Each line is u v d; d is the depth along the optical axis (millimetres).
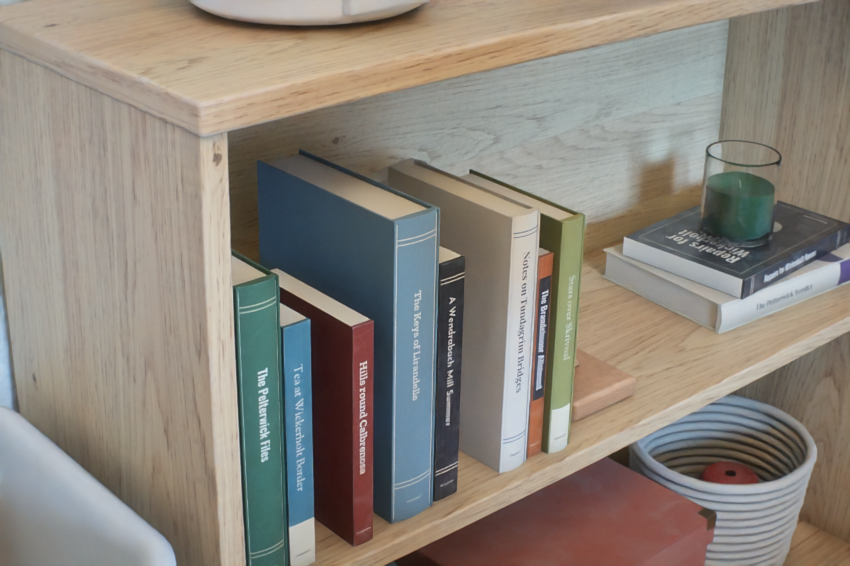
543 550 1358
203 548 948
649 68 1533
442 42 922
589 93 1479
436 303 1025
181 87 820
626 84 1515
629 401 1255
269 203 1082
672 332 1383
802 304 1449
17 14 988
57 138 954
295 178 1047
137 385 957
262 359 922
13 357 1121
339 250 1028
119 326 954
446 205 1104
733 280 1380
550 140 1462
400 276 991
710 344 1361
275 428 951
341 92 860
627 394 1254
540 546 1364
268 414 941
